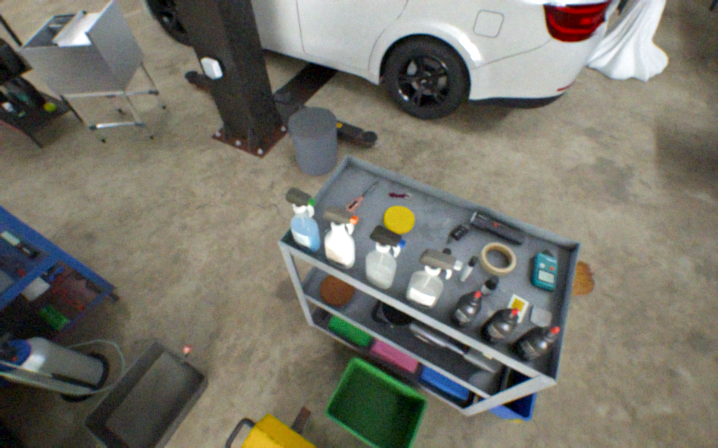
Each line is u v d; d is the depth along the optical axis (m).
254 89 2.198
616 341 1.628
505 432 1.420
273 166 2.386
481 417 1.455
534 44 1.912
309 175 2.326
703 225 2.012
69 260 1.474
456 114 2.686
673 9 3.728
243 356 1.628
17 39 2.192
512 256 0.976
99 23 2.015
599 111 2.672
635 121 2.591
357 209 1.120
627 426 1.422
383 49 2.365
